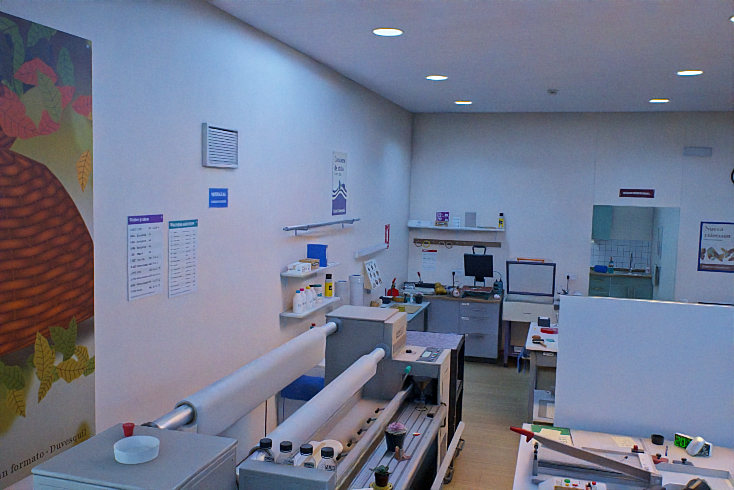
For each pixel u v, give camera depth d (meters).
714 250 8.279
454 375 4.949
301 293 5.180
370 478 2.868
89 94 2.904
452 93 7.238
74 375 2.899
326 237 6.004
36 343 2.676
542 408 6.174
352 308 4.251
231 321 4.309
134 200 3.263
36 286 2.661
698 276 8.356
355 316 3.991
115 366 3.183
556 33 4.379
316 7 3.897
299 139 5.273
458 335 5.445
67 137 2.787
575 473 3.066
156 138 3.414
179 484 1.714
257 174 4.573
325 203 5.934
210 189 3.963
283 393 5.021
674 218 9.328
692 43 4.563
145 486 1.694
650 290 10.991
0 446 2.525
